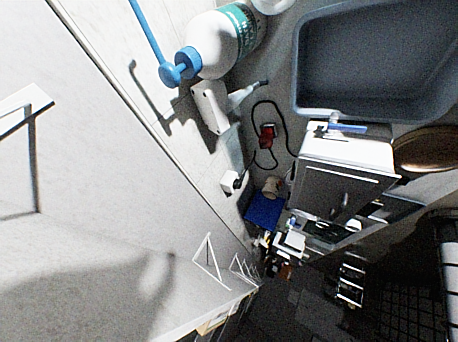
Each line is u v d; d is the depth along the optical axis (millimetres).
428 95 202
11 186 136
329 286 5084
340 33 219
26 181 145
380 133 233
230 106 309
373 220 530
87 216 207
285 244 1147
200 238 511
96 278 130
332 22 214
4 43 108
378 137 231
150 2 186
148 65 213
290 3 169
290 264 2711
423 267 1820
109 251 195
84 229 203
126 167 240
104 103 190
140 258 243
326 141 263
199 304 215
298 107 316
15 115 125
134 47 190
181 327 142
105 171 214
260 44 297
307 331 4545
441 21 154
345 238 760
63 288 97
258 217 761
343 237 756
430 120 193
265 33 272
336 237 800
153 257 290
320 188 291
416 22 166
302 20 191
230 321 1684
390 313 2231
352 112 259
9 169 132
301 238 1040
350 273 3139
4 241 95
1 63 111
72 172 180
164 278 229
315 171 262
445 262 923
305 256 1435
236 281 642
